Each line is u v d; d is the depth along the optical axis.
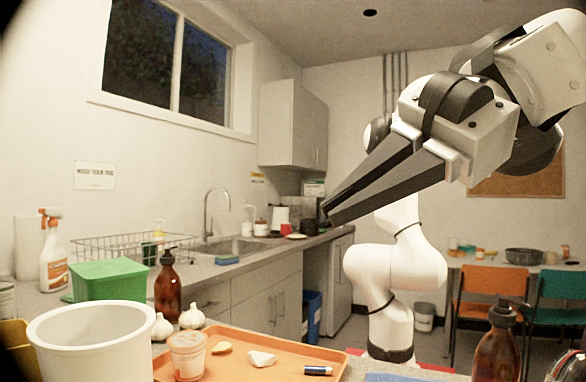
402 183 0.227
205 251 1.770
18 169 0.992
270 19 2.309
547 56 0.193
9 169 0.961
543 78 0.206
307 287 2.498
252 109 2.401
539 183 2.328
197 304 1.101
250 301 1.416
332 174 3.118
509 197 2.439
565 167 2.253
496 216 2.480
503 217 2.456
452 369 0.818
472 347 2.233
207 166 1.961
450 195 2.643
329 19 2.301
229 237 2.065
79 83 1.200
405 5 2.068
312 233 2.175
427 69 2.736
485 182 2.511
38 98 1.047
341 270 2.587
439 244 2.674
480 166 0.230
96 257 1.289
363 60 2.997
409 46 2.699
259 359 0.531
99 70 1.270
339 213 0.229
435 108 0.231
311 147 2.706
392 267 0.699
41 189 1.075
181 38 1.919
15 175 0.982
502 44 0.240
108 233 1.347
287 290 1.761
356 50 2.825
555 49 0.185
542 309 1.878
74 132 1.194
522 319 1.726
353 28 2.427
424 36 2.499
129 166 1.449
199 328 0.681
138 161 1.496
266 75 2.607
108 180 1.345
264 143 2.463
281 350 0.587
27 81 1.000
